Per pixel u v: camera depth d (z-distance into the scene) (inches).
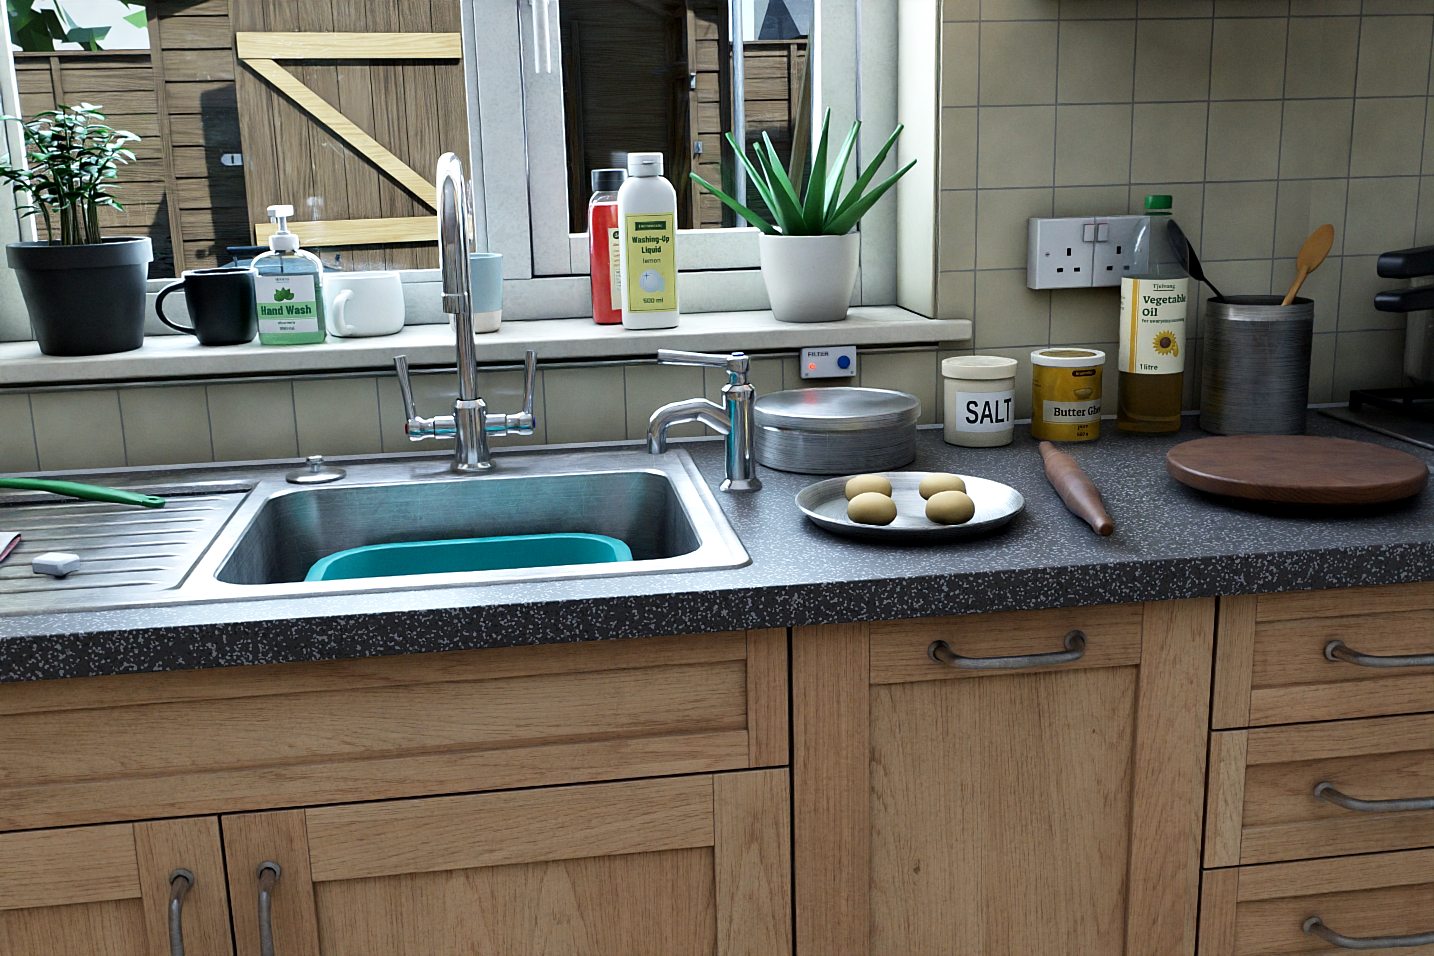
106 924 48.49
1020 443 67.91
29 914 48.03
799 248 69.32
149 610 46.28
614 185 70.77
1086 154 69.87
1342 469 55.25
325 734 48.04
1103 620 50.78
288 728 47.81
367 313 69.22
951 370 66.88
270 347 67.00
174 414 66.62
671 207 68.76
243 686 46.95
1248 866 54.05
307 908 49.04
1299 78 70.49
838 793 50.87
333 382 67.30
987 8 67.59
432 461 66.60
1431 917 56.07
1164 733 52.16
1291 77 70.42
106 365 64.88
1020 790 52.22
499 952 50.78
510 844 49.56
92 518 58.96
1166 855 53.36
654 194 68.25
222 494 62.54
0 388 65.25
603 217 70.63
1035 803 52.43
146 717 47.05
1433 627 53.09
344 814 48.46
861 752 50.63
